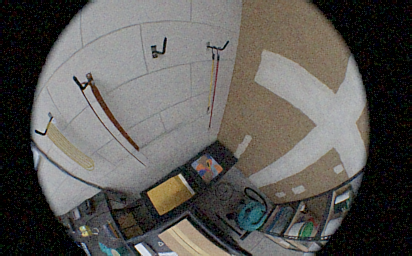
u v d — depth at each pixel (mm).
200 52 374
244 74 568
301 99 334
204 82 529
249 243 523
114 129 324
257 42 357
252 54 435
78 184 205
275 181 743
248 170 1059
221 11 230
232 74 643
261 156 798
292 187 560
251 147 861
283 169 619
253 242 520
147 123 445
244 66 531
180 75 402
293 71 298
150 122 455
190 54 354
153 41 223
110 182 441
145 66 273
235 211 774
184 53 334
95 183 331
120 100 283
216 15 244
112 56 164
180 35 261
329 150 220
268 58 375
